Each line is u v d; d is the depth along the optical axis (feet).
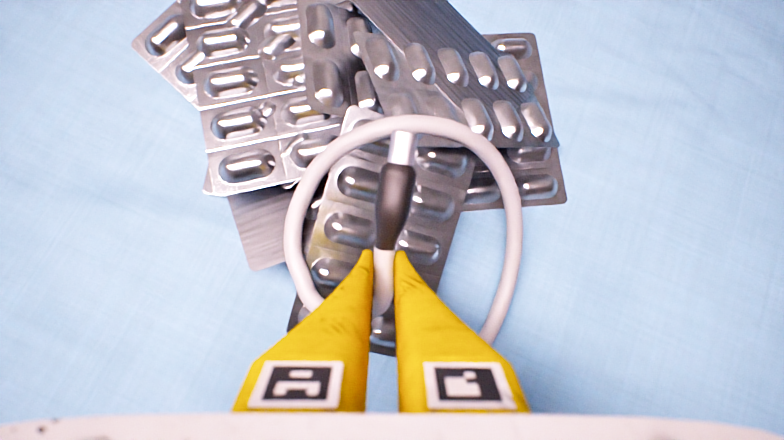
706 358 0.815
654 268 0.848
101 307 0.763
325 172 0.693
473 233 0.839
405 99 0.698
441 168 0.734
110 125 0.839
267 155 0.714
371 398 0.759
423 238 0.746
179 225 0.804
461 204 0.760
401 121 0.660
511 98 0.849
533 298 0.818
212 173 0.714
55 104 0.841
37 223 0.788
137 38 0.775
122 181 0.816
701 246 0.865
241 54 0.759
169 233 0.800
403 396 0.348
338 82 0.700
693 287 0.845
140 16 0.896
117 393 0.734
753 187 0.902
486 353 0.363
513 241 0.774
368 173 0.715
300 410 0.298
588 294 0.827
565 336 0.806
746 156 0.918
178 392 0.740
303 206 0.701
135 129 0.840
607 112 0.919
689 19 0.987
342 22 0.771
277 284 0.792
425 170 0.740
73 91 0.849
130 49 0.877
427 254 0.742
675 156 0.906
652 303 0.832
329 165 0.685
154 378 0.743
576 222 0.859
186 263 0.790
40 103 0.839
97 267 0.778
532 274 0.829
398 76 0.733
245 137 0.728
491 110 0.807
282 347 0.365
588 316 0.818
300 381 0.324
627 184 0.885
